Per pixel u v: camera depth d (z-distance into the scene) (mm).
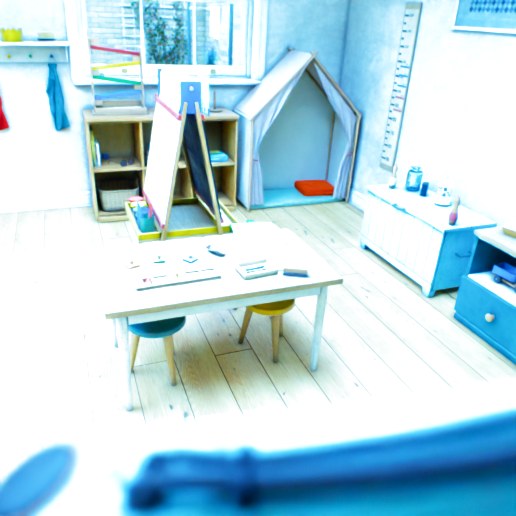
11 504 133
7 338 2373
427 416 135
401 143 3651
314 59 3765
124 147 3902
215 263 2078
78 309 2630
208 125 4060
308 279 1985
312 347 2209
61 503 131
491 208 2941
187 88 2081
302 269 1988
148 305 1754
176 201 2803
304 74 4167
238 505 118
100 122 3429
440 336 2554
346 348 2422
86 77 3716
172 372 2094
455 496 113
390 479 114
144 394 2067
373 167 4019
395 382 2210
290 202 4229
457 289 3021
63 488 134
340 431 137
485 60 2841
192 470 124
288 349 2391
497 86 2787
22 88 3502
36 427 1878
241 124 3940
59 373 2163
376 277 3116
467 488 113
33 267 3033
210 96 3996
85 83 3579
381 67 3764
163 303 1771
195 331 2492
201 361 2278
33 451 152
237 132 3809
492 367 2339
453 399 139
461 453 113
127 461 144
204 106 3685
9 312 2576
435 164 3342
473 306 2581
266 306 2187
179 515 124
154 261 2052
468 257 2868
